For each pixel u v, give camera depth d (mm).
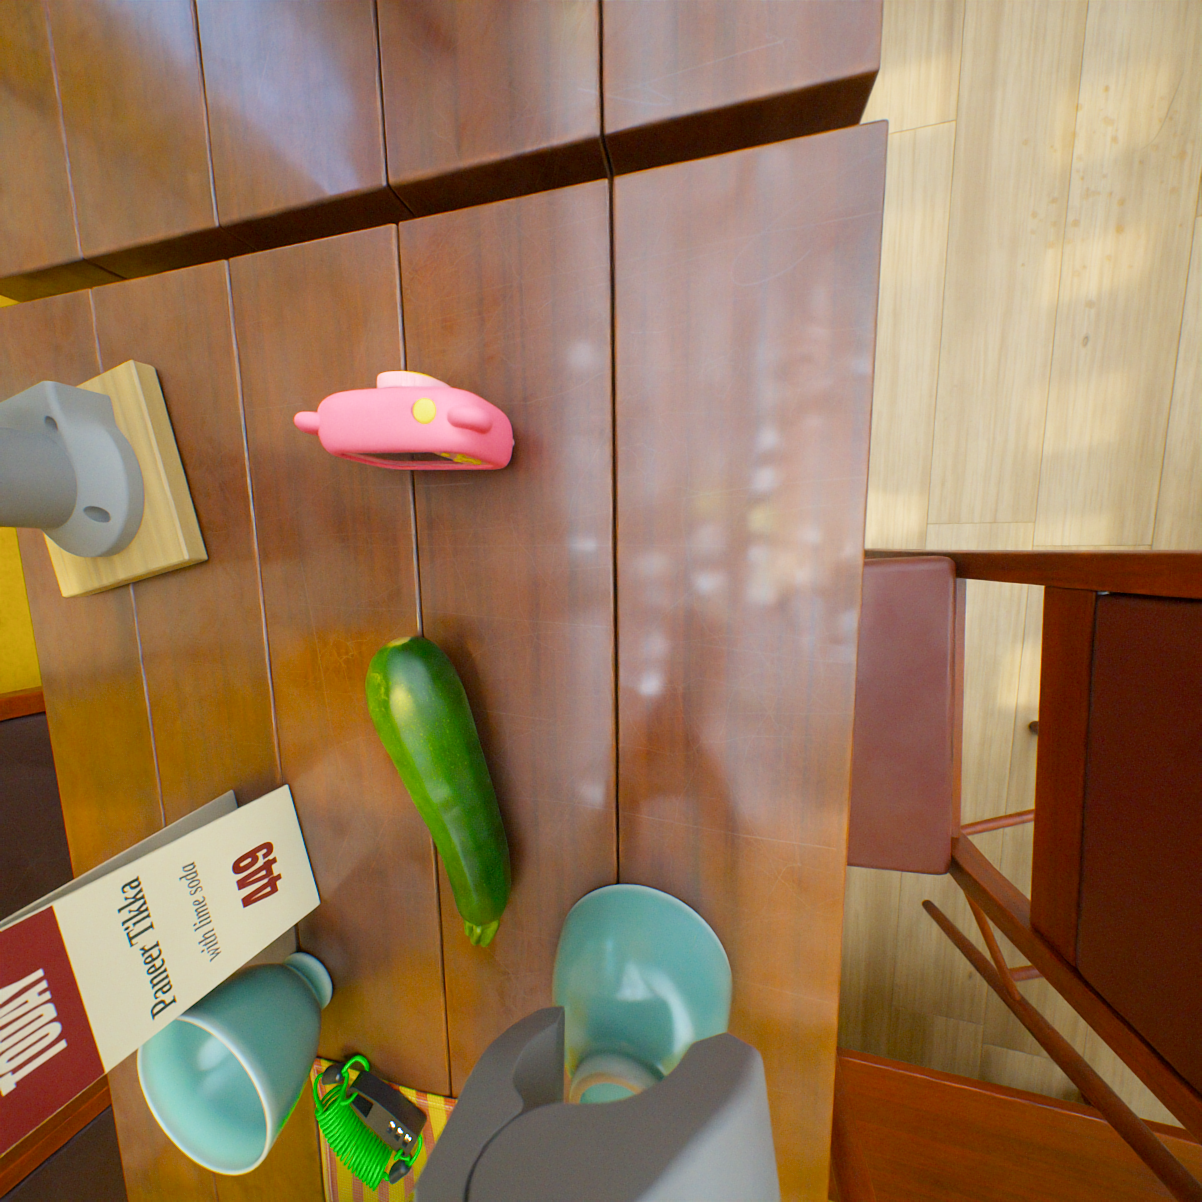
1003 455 812
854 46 181
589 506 230
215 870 260
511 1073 142
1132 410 761
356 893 300
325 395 259
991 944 681
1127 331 750
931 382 825
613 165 224
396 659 213
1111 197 735
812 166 189
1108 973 328
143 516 286
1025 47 738
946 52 764
